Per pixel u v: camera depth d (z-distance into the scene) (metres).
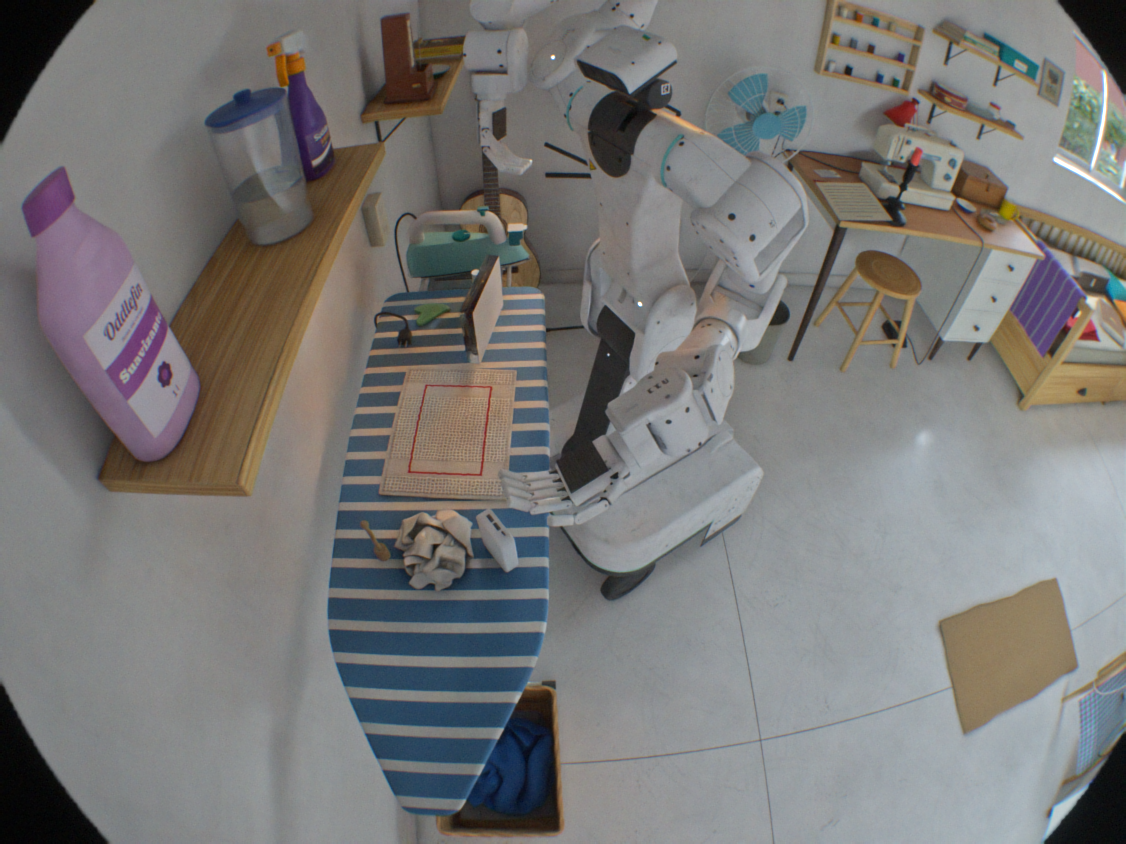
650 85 0.662
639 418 0.679
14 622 0.210
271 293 0.521
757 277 0.743
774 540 1.765
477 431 0.934
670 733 1.373
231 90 0.556
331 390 1.019
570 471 0.730
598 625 1.583
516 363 1.039
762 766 1.297
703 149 0.659
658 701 1.434
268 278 0.538
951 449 2.011
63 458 0.321
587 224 2.354
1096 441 2.045
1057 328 1.853
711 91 1.870
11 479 0.246
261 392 0.434
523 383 1.007
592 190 2.219
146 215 0.431
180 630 0.471
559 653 1.525
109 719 0.305
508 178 2.147
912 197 1.807
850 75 1.734
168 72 0.404
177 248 0.500
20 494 0.256
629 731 1.379
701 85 1.850
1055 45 1.320
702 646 1.539
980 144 1.941
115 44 0.283
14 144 0.178
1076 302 1.694
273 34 0.631
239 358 0.460
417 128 1.702
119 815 0.240
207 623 0.530
